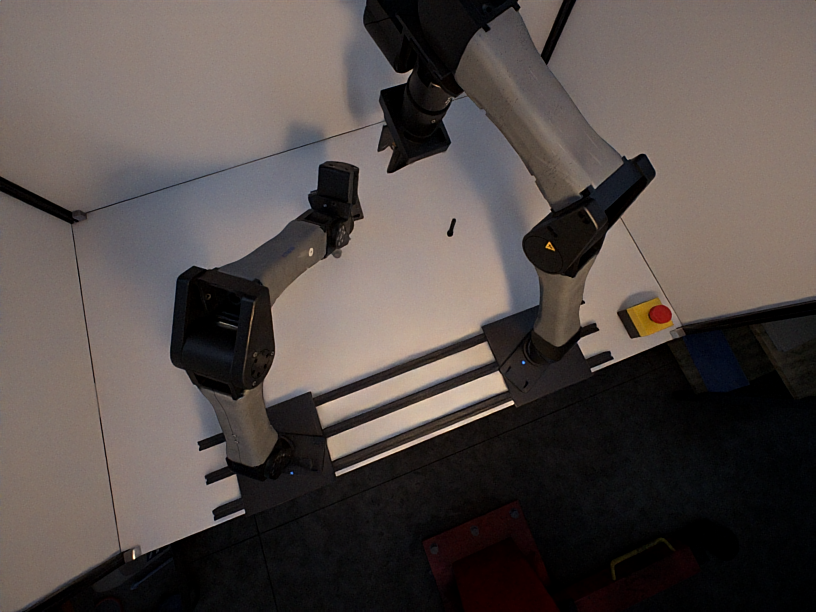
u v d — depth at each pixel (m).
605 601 1.186
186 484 0.635
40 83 0.509
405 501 1.369
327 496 1.370
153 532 0.615
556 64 0.806
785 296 0.520
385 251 0.755
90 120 0.585
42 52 0.476
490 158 0.817
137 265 0.740
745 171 0.513
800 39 0.409
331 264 0.746
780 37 0.425
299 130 0.771
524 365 0.661
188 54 0.546
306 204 0.781
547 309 0.468
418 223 0.772
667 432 1.445
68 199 0.719
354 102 0.754
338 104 0.743
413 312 0.722
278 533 1.335
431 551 1.293
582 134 0.277
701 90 0.532
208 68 0.577
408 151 0.433
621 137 0.704
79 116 0.573
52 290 0.659
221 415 0.398
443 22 0.279
